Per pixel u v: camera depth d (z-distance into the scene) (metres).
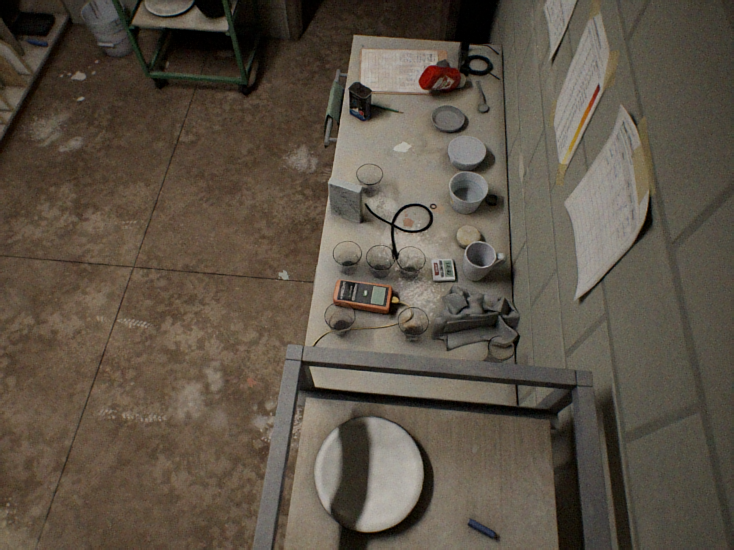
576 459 0.927
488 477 0.852
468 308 1.411
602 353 0.856
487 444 0.876
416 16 3.371
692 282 0.620
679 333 0.639
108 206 2.640
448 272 1.484
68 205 2.640
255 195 2.685
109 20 3.159
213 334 2.323
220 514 1.981
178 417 2.150
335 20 3.342
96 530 1.950
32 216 2.606
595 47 0.998
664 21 0.742
